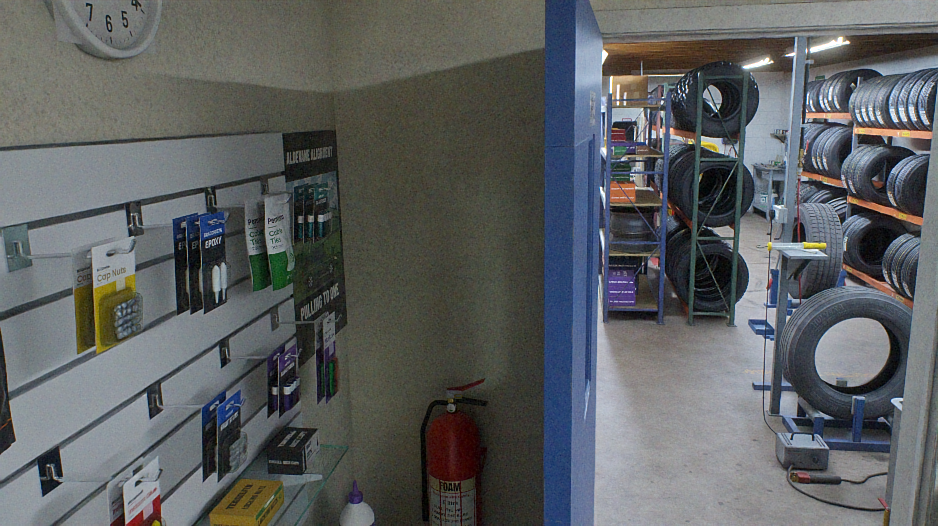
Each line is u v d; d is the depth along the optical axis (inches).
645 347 223.41
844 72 324.48
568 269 41.94
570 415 43.73
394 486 90.69
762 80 490.16
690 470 146.64
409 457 89.56
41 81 37.09
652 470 146.93
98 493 40.97
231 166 56.16
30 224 36.04
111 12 41.71
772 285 182.12
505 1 76.92
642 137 326.96
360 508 66.92
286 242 52.93
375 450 90.06
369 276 85.50
